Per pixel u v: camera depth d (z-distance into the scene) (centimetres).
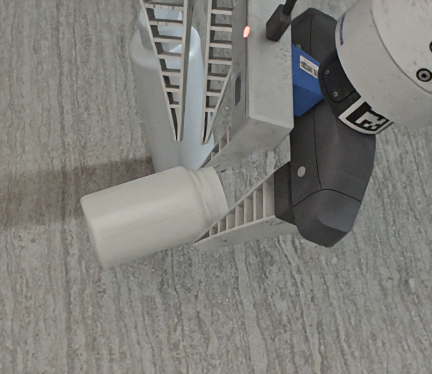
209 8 67.0
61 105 94.0
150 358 78.1
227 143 70.2
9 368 78.5
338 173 58.8
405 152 87.6
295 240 83.3
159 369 77.5
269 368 76.8
